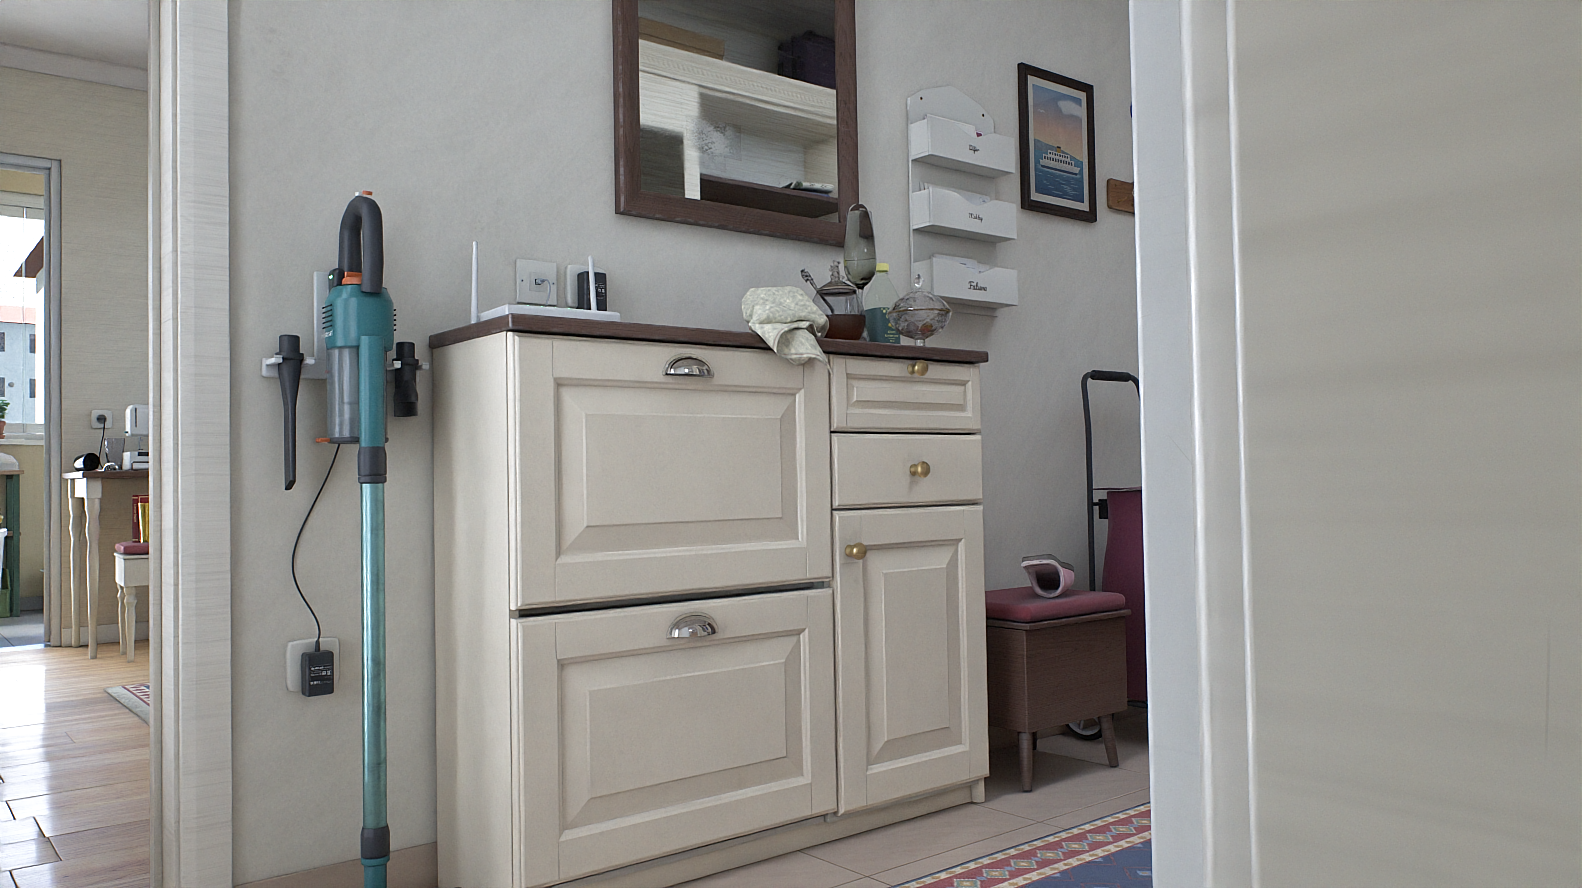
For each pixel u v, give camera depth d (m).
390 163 1.971
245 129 1.826
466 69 2.063
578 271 2.176
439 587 1.968
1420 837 0.073
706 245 2.380
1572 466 0.067
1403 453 0.074
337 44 1.921
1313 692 0.079
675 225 2.333
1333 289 0.078
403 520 1.964
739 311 2.428
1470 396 0.071
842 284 2.258
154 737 1.789
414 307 1.989
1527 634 0.069
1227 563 0.092
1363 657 0.076
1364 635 0.076
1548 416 0.068
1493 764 0.070
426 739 1.977
